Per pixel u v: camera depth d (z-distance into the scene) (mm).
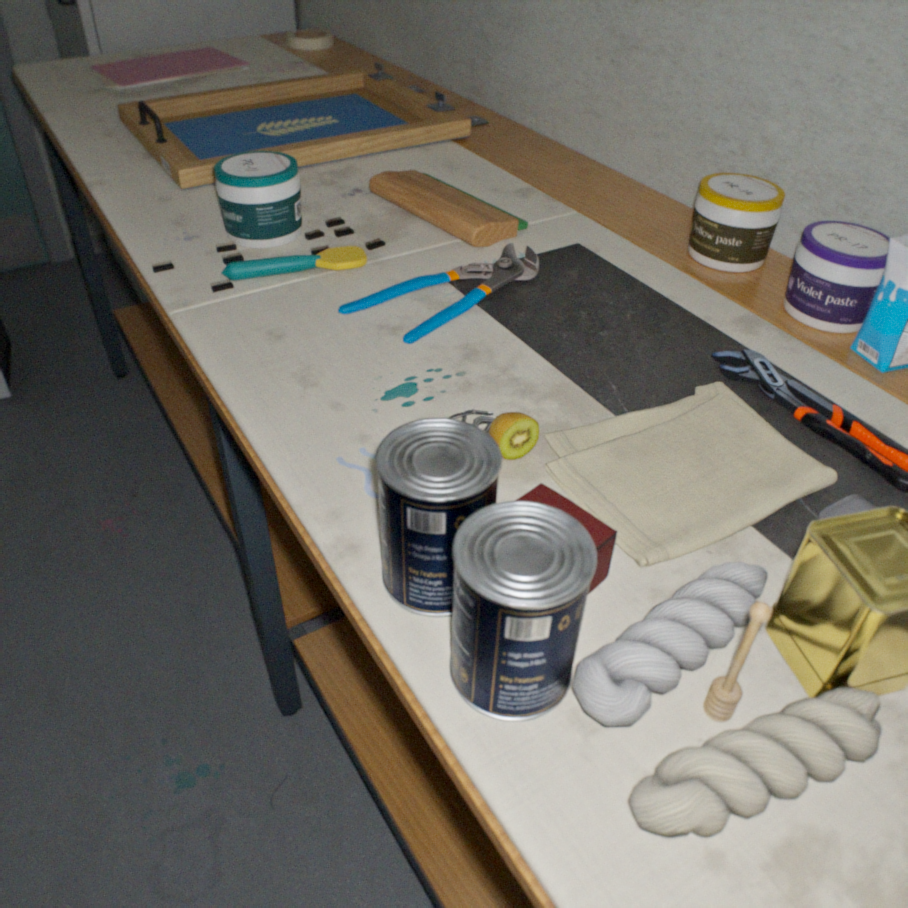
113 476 1962
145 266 990
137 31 1956
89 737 1416
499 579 454
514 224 1059
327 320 895
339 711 1229
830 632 497
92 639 1582
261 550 1172
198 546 1788
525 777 483
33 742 1403
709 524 641
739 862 444
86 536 1802
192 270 983
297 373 813
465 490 511
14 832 1275
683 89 1123
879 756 496
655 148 1208
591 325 897
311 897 1217
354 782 1368
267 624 1275
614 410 773
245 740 1423
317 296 938
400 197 1112
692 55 1088
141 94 1574
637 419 750
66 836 1275
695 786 435
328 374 813
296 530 665
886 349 828
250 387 792
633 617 580
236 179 970
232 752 1404
